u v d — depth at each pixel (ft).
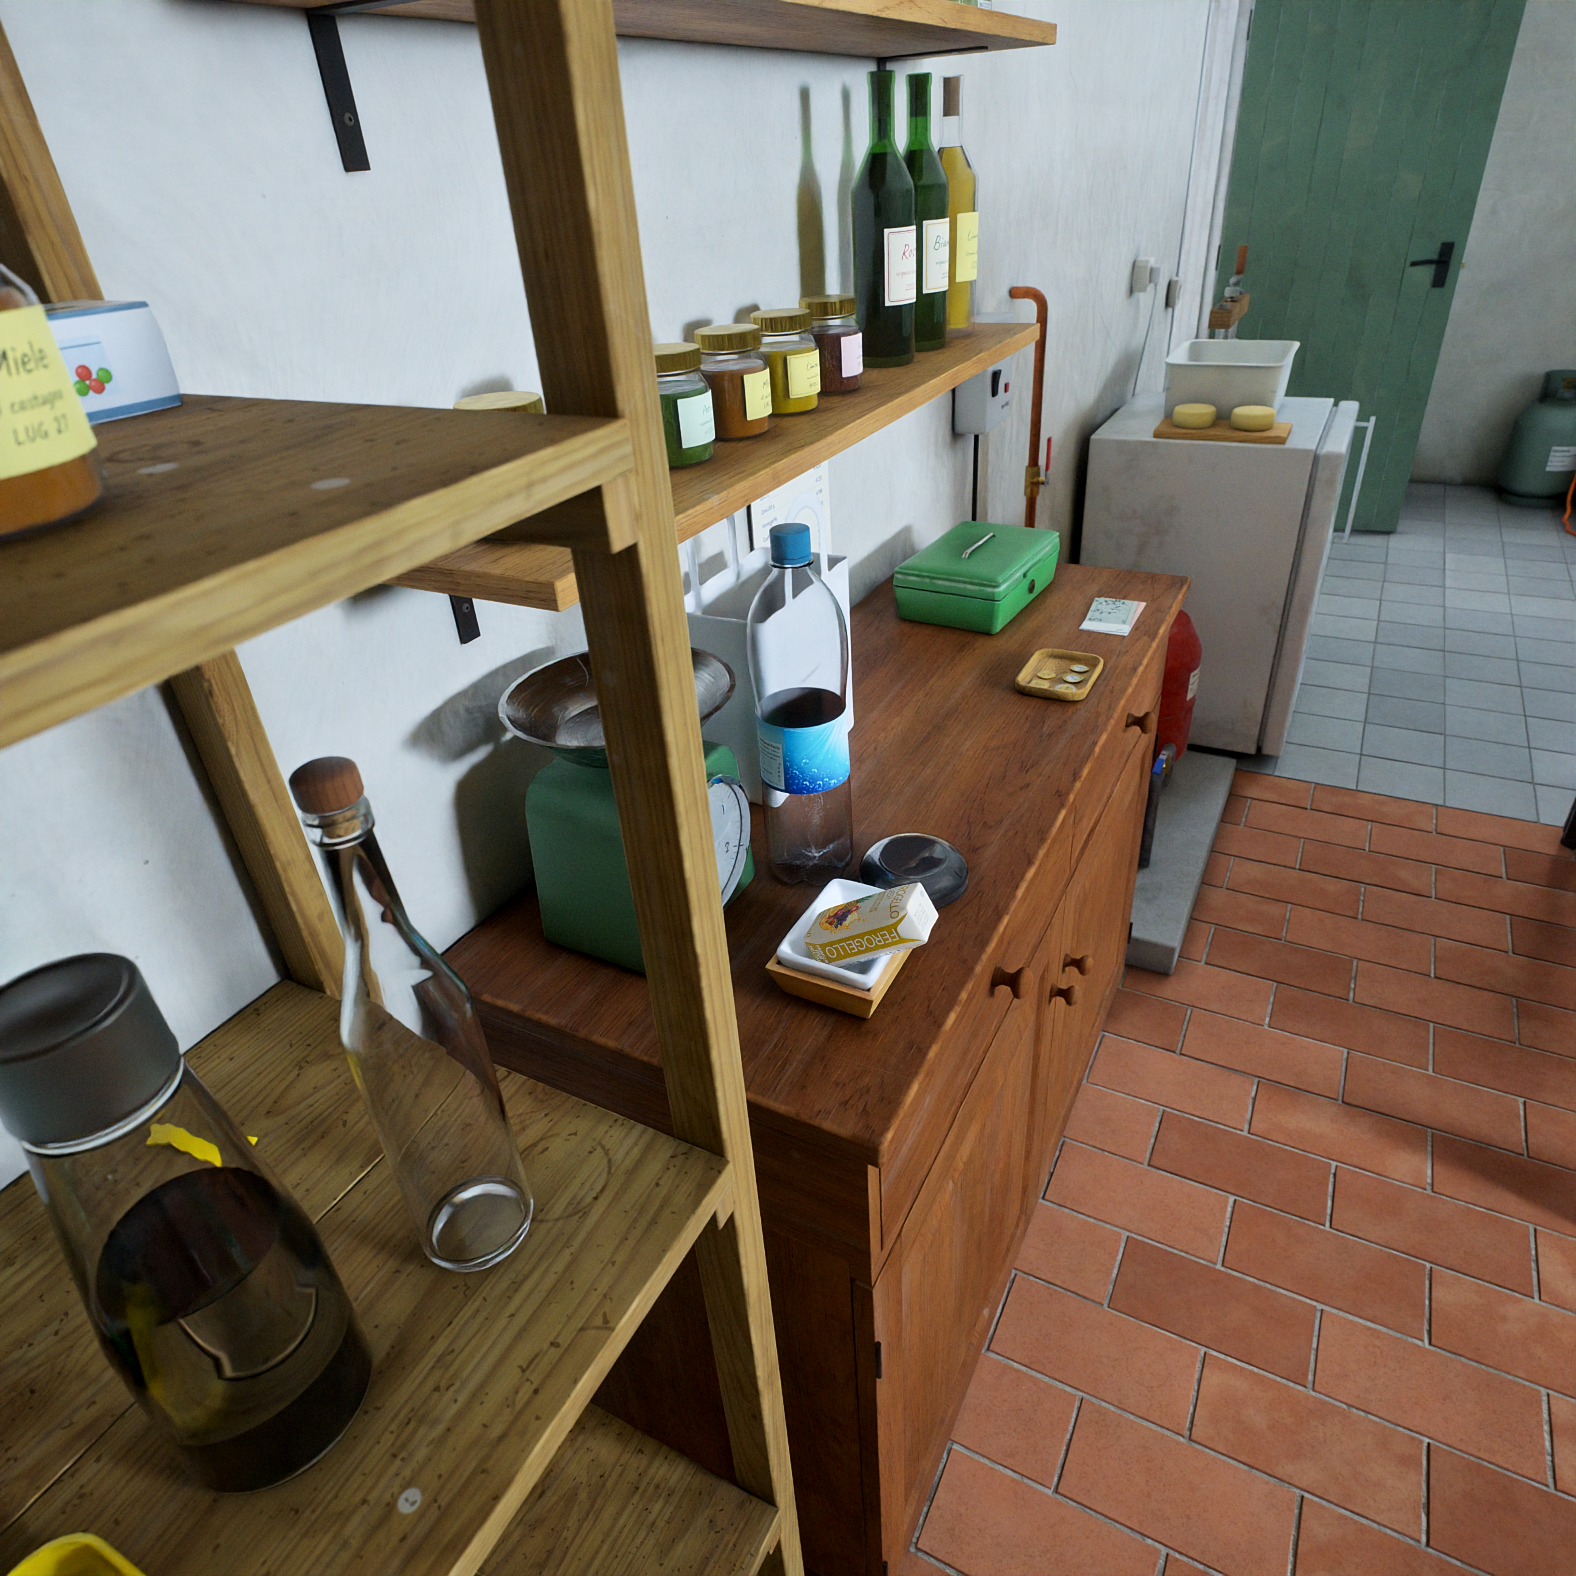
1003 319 5.801
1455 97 11.648
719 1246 2.248
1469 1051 6.316
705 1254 2.296
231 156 2.096
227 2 2.031
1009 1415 4.680
